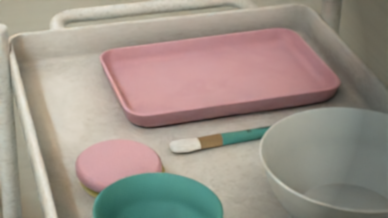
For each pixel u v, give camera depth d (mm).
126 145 871
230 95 985
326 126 851
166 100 979
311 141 850
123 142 875
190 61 1049
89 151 864
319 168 849
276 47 1073
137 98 984
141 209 797
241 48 1069
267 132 817
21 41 1042
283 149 834
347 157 851
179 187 792
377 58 1215
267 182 858
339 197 830
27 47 1048
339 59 1015
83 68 1047
